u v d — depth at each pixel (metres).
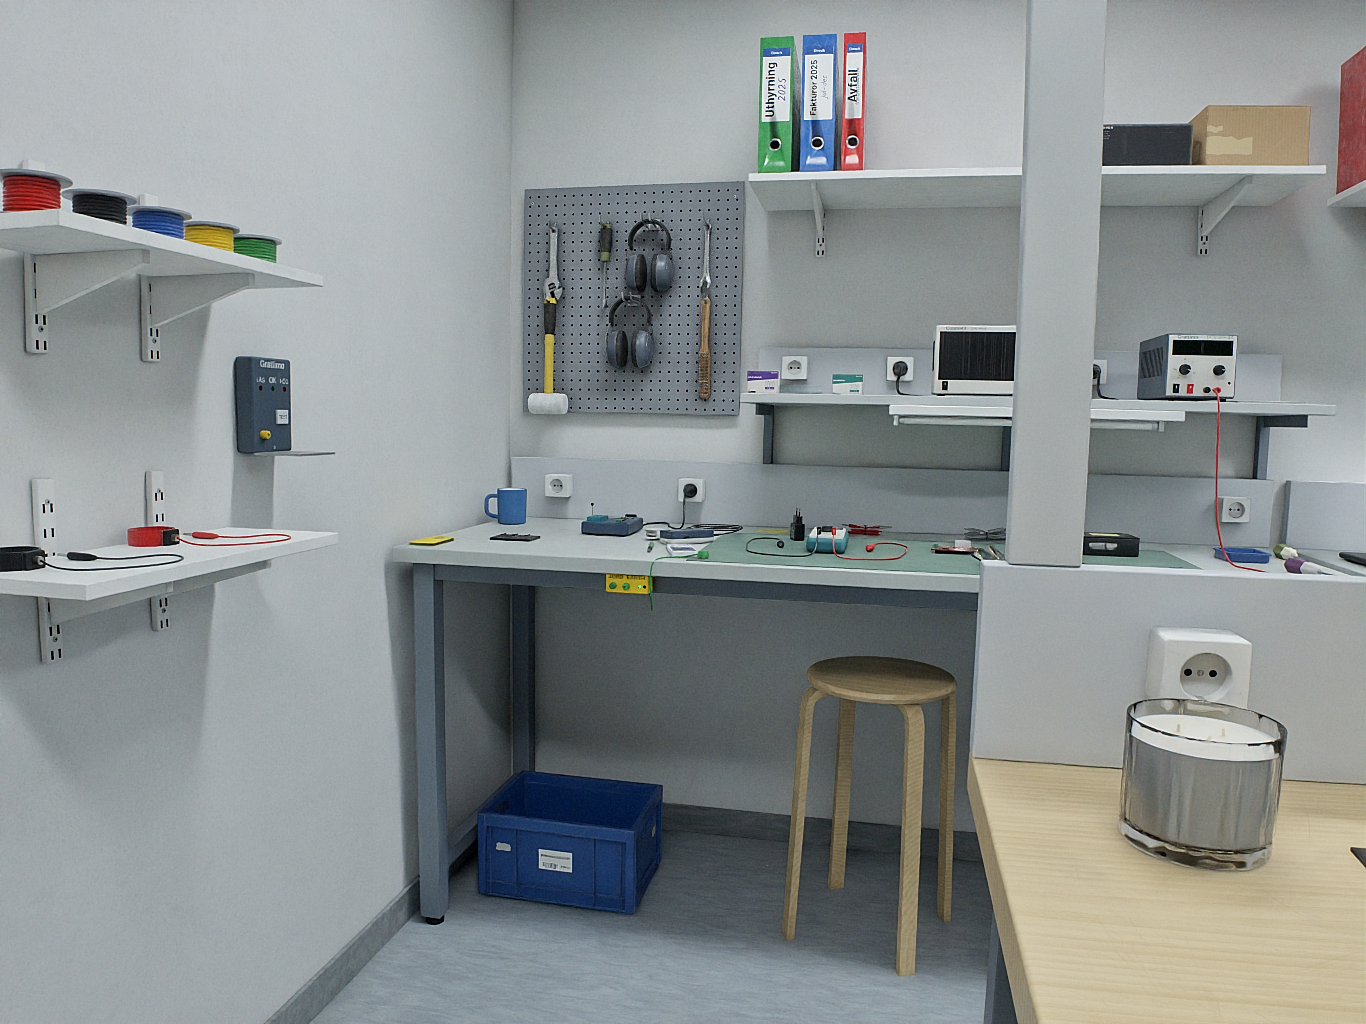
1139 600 0.767
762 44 2.164
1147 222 2.309
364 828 2.006
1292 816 0.683
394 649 2.113
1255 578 0.745
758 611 2.620
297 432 1.725
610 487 2.641
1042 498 0.777
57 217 0.955
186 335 1.429
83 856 1.261
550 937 2.139
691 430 2.610
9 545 1.136
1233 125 1.981
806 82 2.152
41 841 1.191
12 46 1.094
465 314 2.402
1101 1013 0.450
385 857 2.099
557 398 2.581
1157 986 0.471
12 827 1.147
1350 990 0.462
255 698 1.631
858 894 2.362
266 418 1.577
